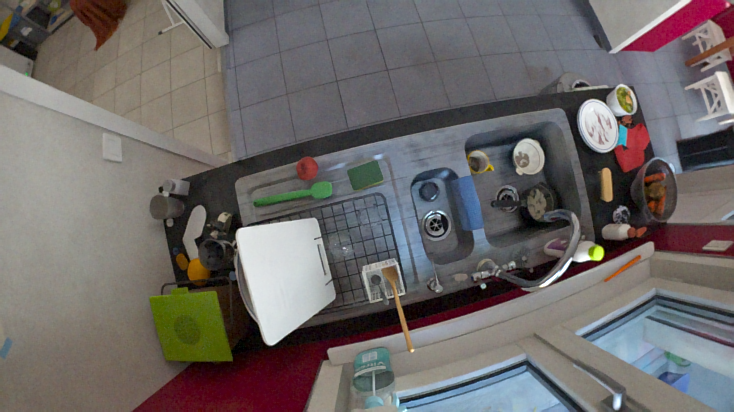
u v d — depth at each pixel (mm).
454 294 898
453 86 1847
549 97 924
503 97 1848
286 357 798
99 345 493
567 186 965
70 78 1834
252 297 535
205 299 685
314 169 856
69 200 505
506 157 1105
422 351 704
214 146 1821
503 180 1103
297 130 1828
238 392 607
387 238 906
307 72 1843
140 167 820
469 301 898
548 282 561
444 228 1034
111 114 683
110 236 634
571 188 945
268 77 1840
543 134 1022
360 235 906
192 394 605
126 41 1848
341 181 911
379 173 879
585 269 845
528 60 1862
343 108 1837
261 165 907
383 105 1838
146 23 1854
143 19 1855
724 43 1320
